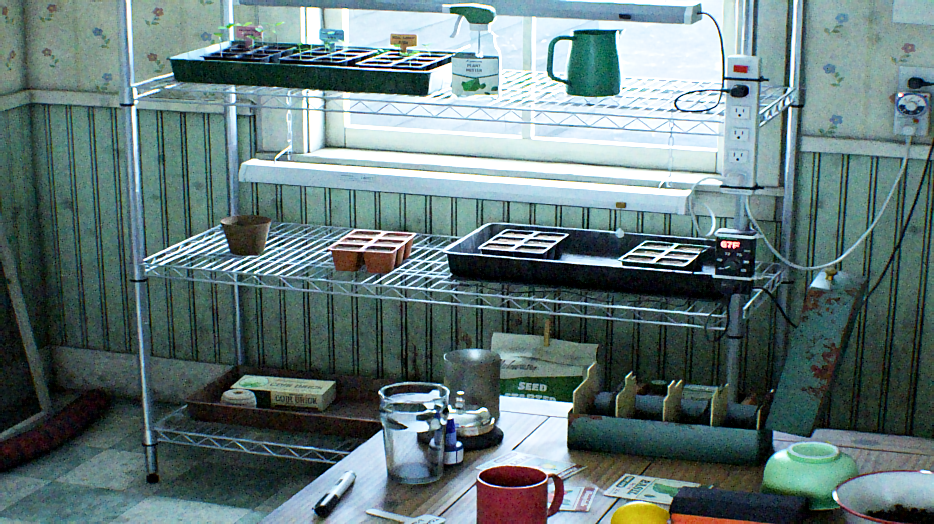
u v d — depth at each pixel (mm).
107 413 4731
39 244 4775
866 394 4223
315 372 4456
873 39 3965
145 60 4521
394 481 2575
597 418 2667
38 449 4393
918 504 2416
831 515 2453
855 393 4230
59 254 4776
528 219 4339
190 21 4449
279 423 4213
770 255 4187
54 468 4360
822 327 2527
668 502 2497
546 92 3911
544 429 2775
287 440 4166
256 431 4613
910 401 4196
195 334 4724
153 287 4714
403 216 4435
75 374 4868
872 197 4071
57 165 4685
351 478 2556
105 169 4645
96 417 4702
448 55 4011
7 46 4543
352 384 4429
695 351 4318
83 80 4593
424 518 2443
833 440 2725
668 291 3856
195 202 4596
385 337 4555
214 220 4596
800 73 3943
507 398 2908
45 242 4773
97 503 4157
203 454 4459
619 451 2674
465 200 4372
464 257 3964
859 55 3986
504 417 2825
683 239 4090
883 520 2261
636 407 2758
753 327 4255
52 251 4775
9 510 4110
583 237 4157
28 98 4615
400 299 3931
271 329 4648
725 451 2629
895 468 2615
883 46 3963
